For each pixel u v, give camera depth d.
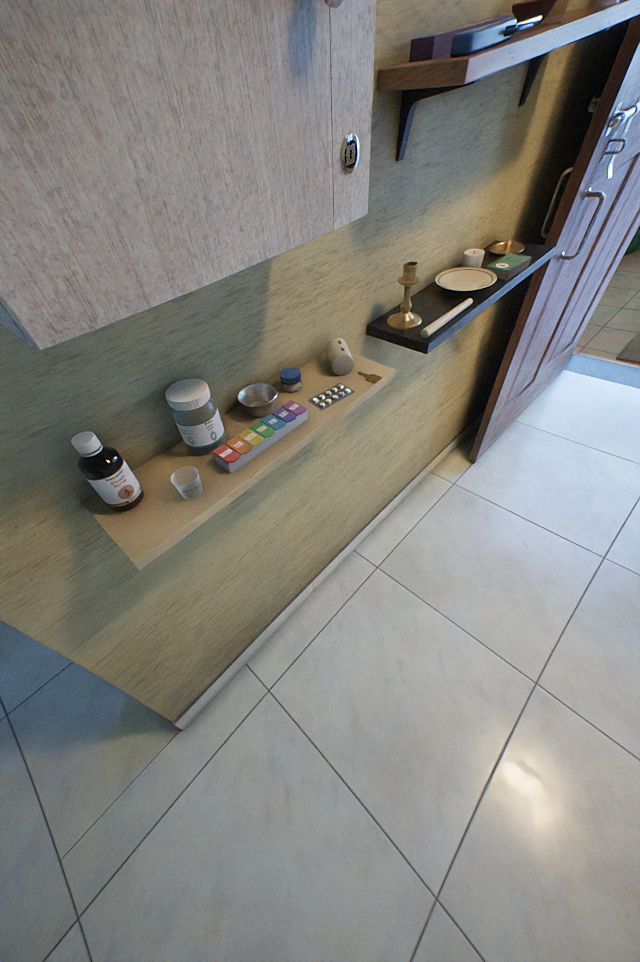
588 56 1.073
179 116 0.323
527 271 1.039
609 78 0.973
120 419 0.580
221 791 1.117
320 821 1.059
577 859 0.994
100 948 0.971
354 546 1.575
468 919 0.944
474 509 1.691
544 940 0.923
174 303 0.557
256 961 0.932
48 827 1.116
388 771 1.112
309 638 1.369
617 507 1.644
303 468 1.016
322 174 0.441
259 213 0.407
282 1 0.345
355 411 1.072
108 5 0.274
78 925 0.997
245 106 0.355
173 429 0.655
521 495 1.723
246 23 0.332
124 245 0.333
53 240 0.301
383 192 0.757
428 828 1.036
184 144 0.333
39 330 0.319
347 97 0.424
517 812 1.047
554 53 0.958
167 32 0.299
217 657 1.174
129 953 0.961
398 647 1.325
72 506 0.593
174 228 0.354
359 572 1.527
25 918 1.017
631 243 3.220
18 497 0.533
